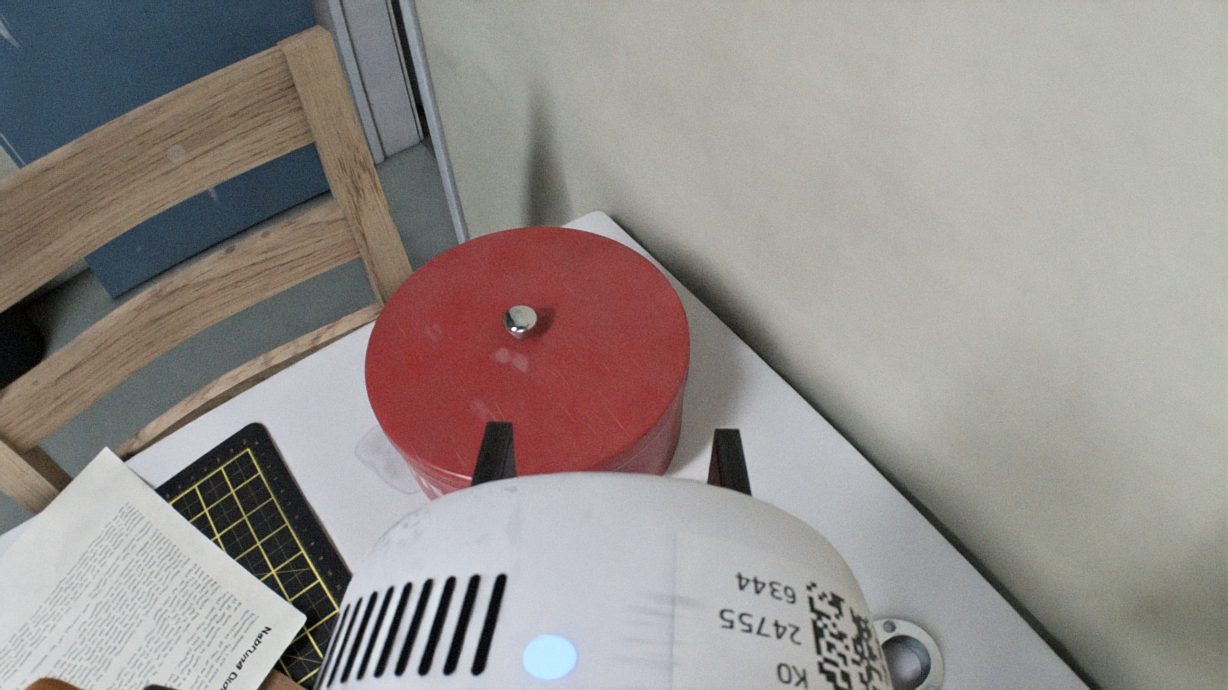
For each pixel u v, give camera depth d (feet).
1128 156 0.705
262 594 1.287
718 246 1.674
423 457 1.187
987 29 0.794
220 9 4.303
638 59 1.550
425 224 5.649
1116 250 0.783
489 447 0.360
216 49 4.497
